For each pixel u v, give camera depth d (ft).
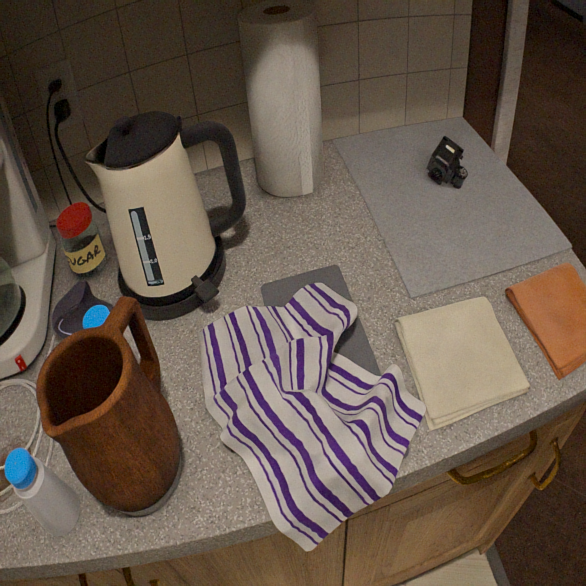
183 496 1.674
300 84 2.279
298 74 2.241
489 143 3.434
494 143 3.393
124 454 1.350
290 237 2.501
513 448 2.279
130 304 1.516
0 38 2.003
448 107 3.120
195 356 2.075
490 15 2.727
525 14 2.723
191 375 2.014
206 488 1.691
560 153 8.188
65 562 1.501
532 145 8.370
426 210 2.541
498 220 2.456
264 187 2.749
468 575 3.967
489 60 2.957
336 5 2.490
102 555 1.525
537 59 11.224
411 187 2.677
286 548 2.265
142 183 1.835
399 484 1.706
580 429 4.722
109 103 2.494
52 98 2.333
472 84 3.060
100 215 2.800
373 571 3.044
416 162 2.832
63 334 2.136
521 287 2.090
